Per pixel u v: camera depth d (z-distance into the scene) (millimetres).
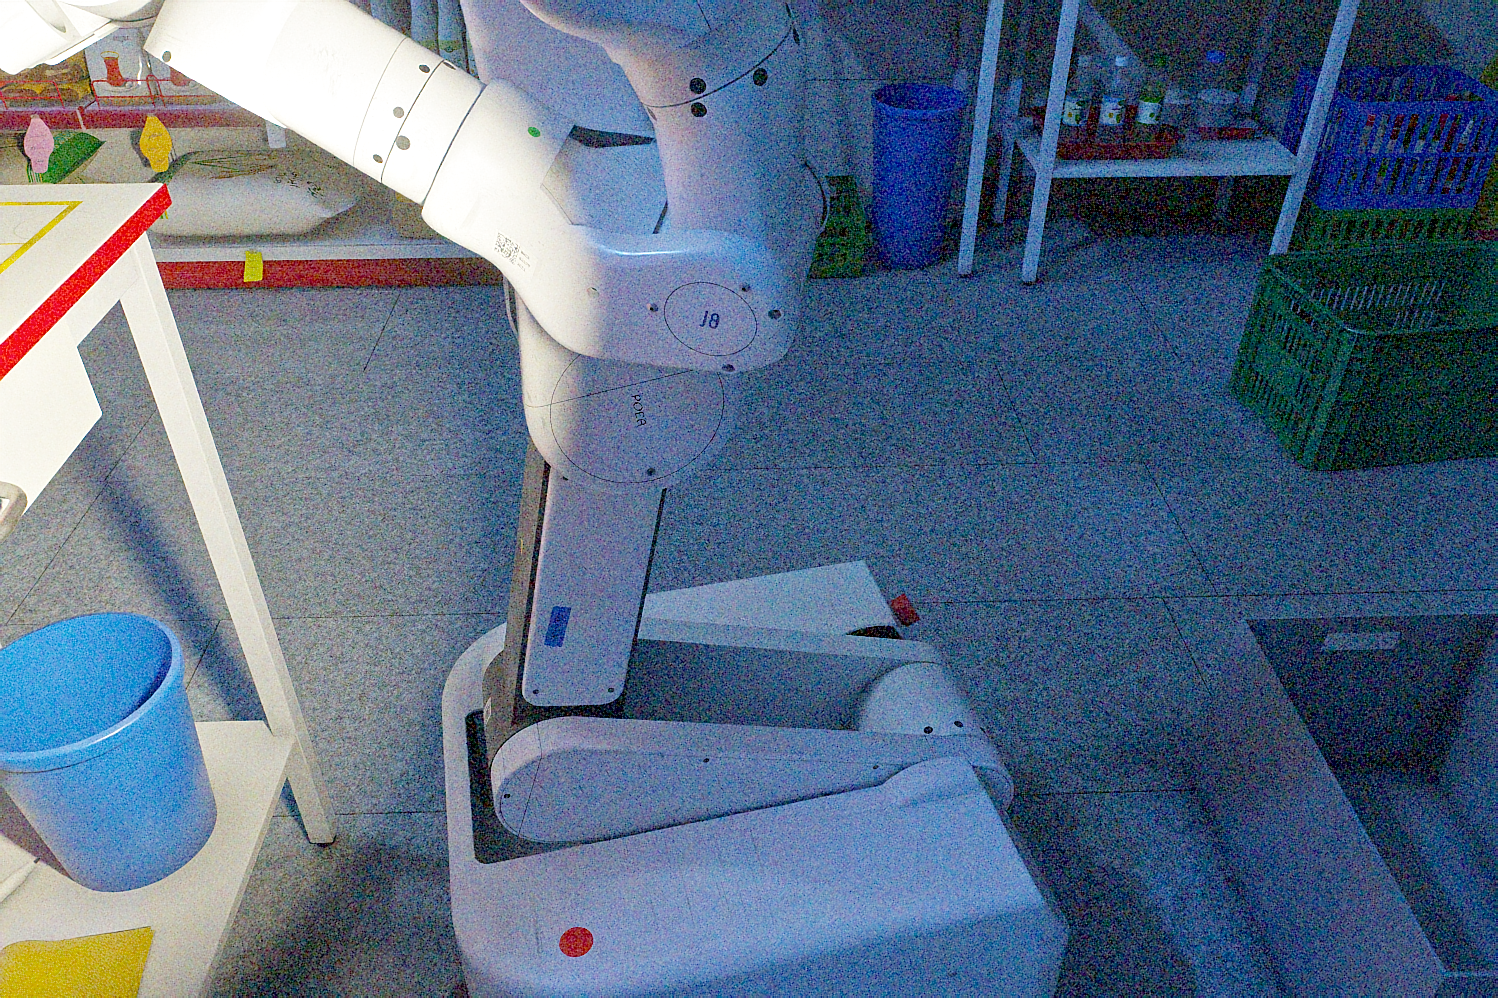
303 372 2584
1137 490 2219
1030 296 2897
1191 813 1597
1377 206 2862
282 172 2848
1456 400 2232
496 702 1097
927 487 2227
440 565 2032
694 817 1121
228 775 1367
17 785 1116
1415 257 2415
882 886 1059
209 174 2832
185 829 1245
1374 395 2189
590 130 665
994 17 2603
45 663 1234
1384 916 1167
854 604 1376
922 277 2985
